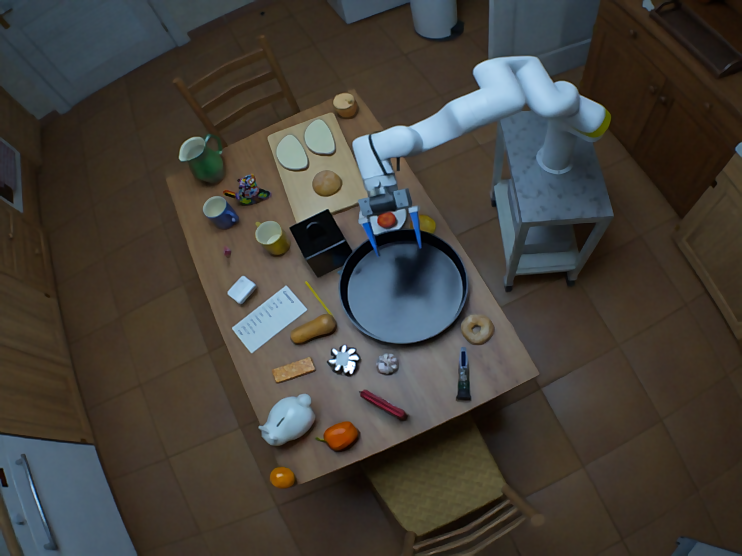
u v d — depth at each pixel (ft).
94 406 7.645
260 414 4.717
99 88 10.161
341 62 9.252
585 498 6.202
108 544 5.912
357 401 4.638
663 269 7.087
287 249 5.218
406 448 5.402
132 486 7.102
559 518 6.167
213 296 5.190
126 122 9.637
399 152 3.726
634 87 6.394
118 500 7.049
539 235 6.436
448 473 5.248
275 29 9.899
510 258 6.347
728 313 6.222
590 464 6.351
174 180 5.777
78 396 7.306
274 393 4.767
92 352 7.966
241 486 6.915
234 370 7.514
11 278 6.875
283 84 6.461
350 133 5.620
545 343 7.007
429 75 8.848
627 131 7.244
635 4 5.275
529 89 3.658
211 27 10.147
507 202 7.010
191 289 8.066
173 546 6.707
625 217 7.447
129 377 7.717
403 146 3.681
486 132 8.269
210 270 5.295
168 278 8.199
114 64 9.789
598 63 6.902
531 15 6.783
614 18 5.820
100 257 8.574
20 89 8.901
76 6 7.971
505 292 7.333
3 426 5.208
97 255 8.601
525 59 3.600
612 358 6.786
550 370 6.872
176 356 7.721
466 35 9.104
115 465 7.252
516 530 6.205
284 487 4.299
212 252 5.364
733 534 5.565
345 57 9.286
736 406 6.214
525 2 6.468
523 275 7.378
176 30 9.763
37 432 5.836
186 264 8.233
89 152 9.539
